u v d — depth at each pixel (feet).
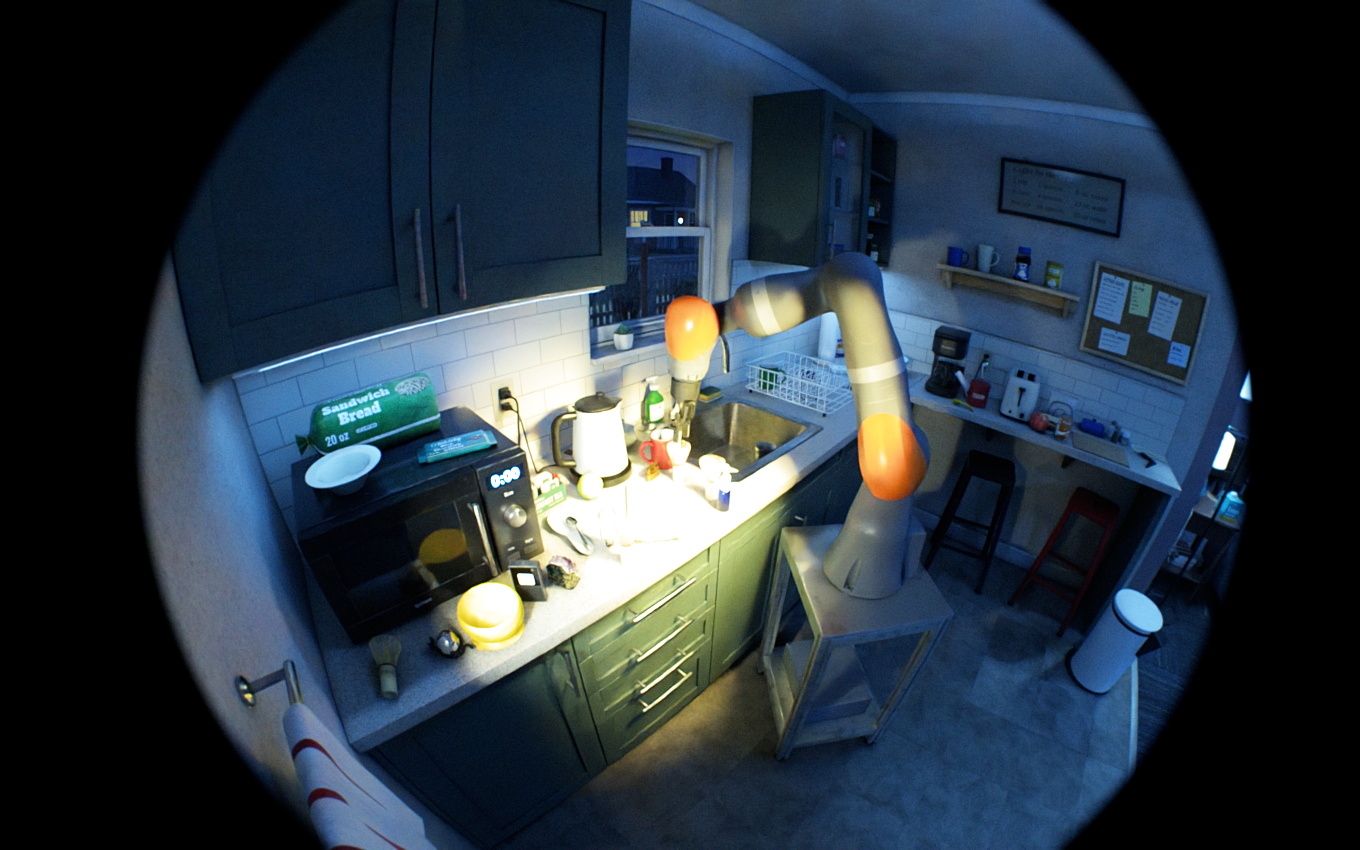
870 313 2.803
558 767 3.253
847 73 5.414
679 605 3.807
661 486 4.024
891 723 4.553
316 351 1.919
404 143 1.805
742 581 4.591
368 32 1.373
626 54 2.520
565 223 2.787
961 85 4.818
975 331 6.569
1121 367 4.941
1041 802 3.109
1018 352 6.138
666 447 4.226
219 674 0.738
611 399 4.132
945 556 7.420
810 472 4.584
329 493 2.173
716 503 3.855
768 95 4.831
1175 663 4.166
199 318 1.295
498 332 3.733
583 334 4.431
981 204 5.776
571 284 2.969
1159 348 4.380
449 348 3.431
